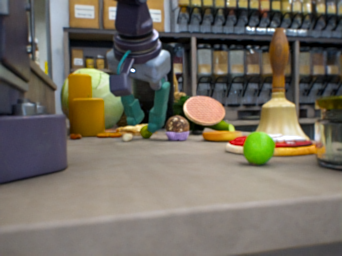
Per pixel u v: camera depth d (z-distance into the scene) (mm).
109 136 623
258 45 3348
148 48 473
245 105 3227
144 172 270
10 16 258
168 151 403
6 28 239
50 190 215
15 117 242
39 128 260
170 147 446
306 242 187
